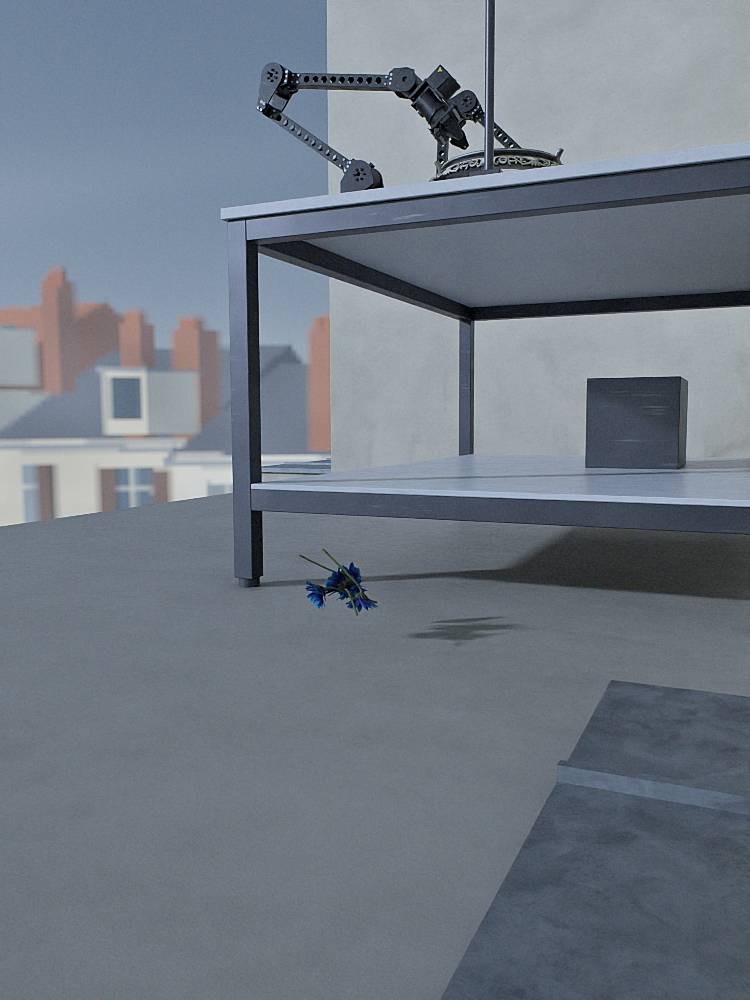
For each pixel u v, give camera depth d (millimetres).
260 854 725
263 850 731
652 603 1697
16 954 590
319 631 1485
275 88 2294
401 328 5027
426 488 1702
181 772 894
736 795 672
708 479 1918
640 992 463
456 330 4886
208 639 1434
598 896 556
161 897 660
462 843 742
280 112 2320
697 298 2918
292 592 1820
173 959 584
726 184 1407
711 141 4244
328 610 1647
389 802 822
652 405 2300
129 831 766
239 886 675
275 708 1090
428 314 4949
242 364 1827
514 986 469
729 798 675
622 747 808
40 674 1240
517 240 2031
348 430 5233
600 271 2465
